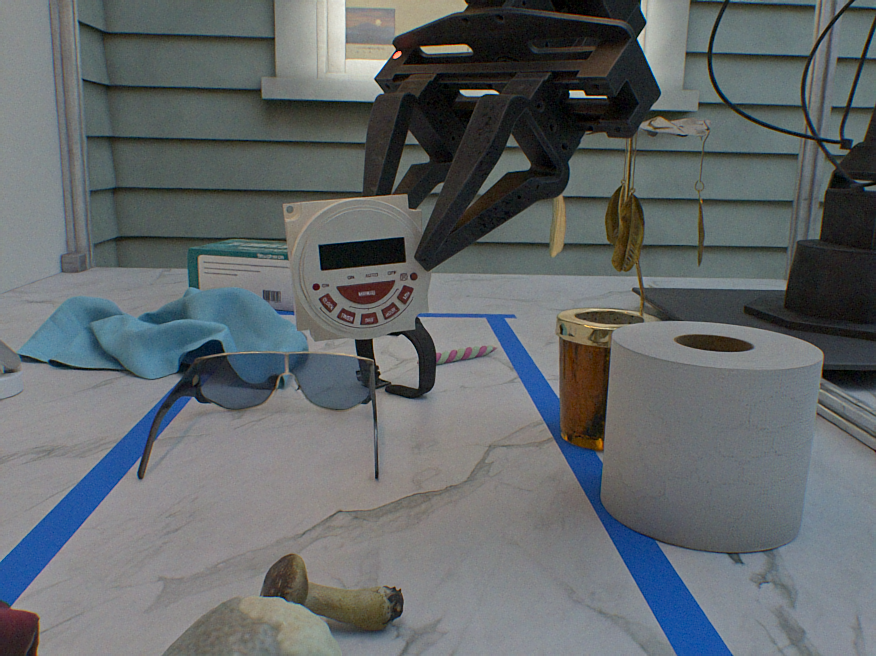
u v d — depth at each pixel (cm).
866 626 34.6
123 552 39.3
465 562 39.1
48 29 116.4
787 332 80.3
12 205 106.6
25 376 68.0
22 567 37.6
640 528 42.4
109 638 32.4
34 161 112.7
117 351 69.5
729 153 212.1
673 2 200.3
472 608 35.2
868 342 76.7
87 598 35.2
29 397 62.5
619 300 110.1
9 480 47.2
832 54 122.4
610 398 44.5
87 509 43.7
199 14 195.1
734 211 215.3
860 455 54.6
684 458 40.2
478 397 65.4
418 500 45.9
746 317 87.3
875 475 51.2
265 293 97.3
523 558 39.7
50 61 117.2
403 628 33.6
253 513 43.8
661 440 40.7
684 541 41.0
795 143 211.5
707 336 45.9
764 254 218.5
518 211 34.8
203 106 200.3
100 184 191.2
